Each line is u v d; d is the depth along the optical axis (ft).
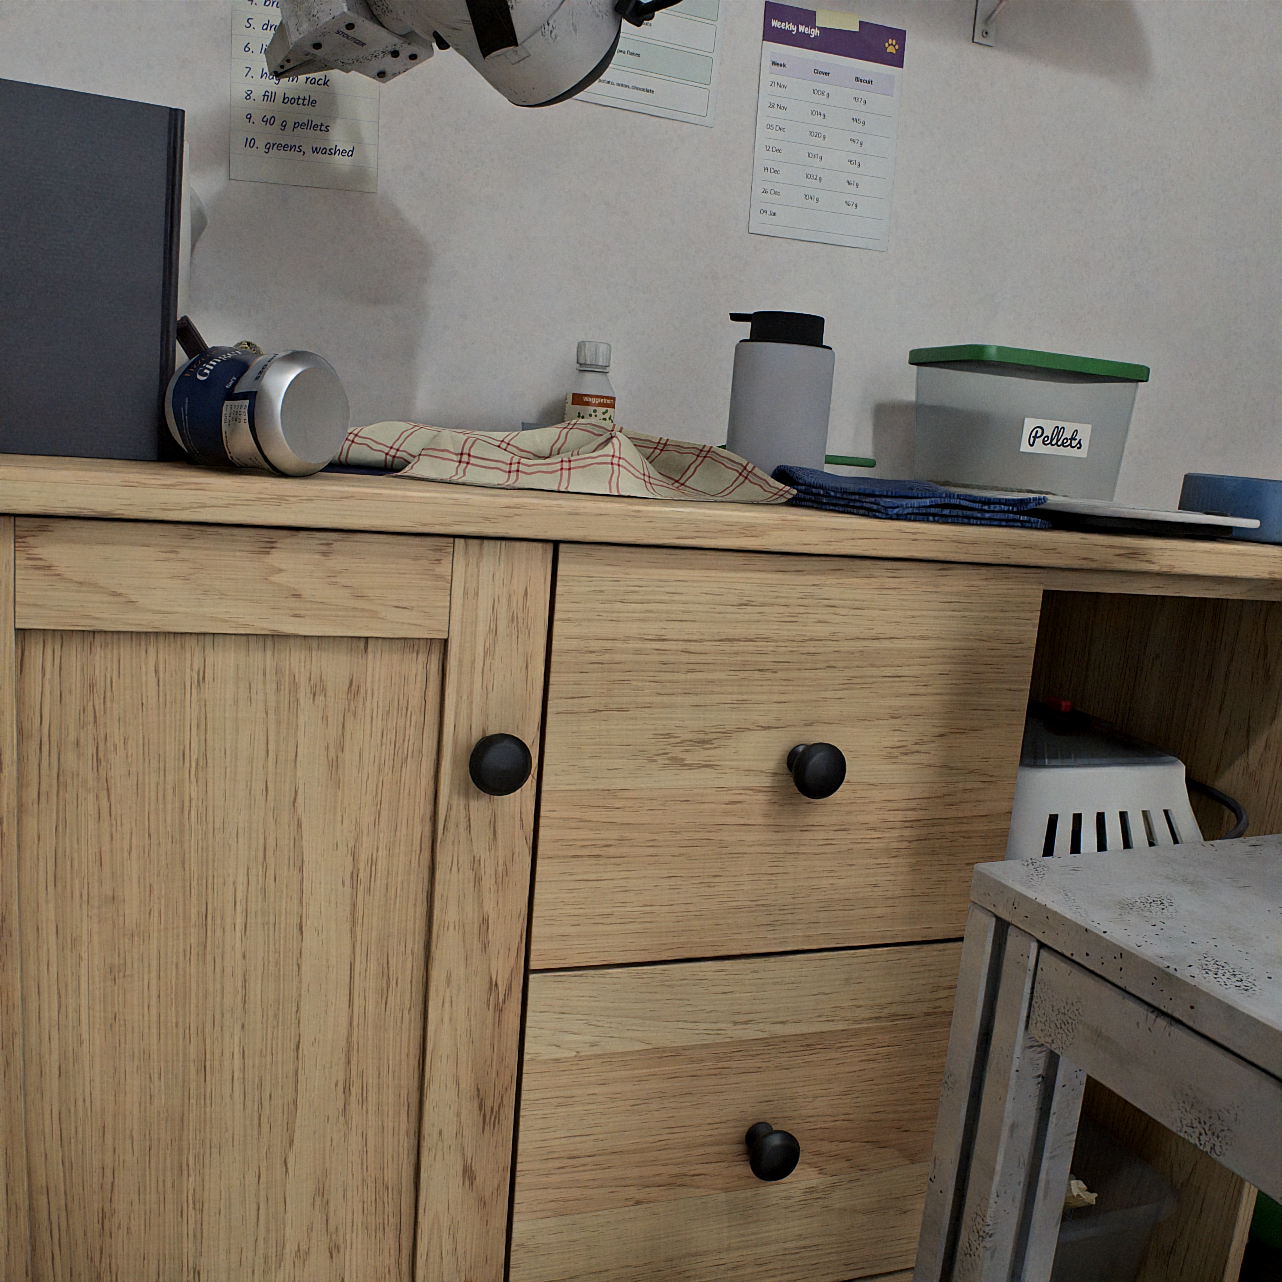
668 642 2.295
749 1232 2.616
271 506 1.974
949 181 3.930
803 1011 2.554
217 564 2.000
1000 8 3.786
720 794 2.392
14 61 2.995
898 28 3.774
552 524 2.138
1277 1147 1.160
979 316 4.058
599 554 2.218
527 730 2.234
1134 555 2.577
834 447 3.966
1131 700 3.720
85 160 2.154
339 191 3.319
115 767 2.027
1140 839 3.048
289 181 3.266
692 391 3.769
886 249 3.894
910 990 2.638
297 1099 2.242
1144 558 2.588
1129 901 1.475
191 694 2.048
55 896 2.032
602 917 2.355
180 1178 2.194
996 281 4.056
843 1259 2.720
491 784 2.121
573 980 2.359
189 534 1.976
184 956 2.124
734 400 2.963
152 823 2.065
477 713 2.196
